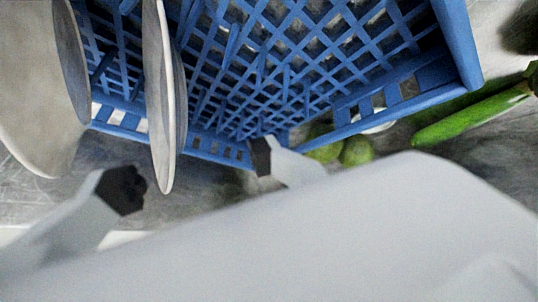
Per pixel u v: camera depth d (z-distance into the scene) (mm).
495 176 362
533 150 334
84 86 203
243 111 374
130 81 342
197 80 321
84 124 174
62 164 160
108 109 364
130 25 242
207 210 554
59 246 52
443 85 199
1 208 329
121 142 467
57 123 137
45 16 118
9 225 330
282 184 777
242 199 638
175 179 522
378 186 57
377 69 280
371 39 222
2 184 337
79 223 61
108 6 223
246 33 227
